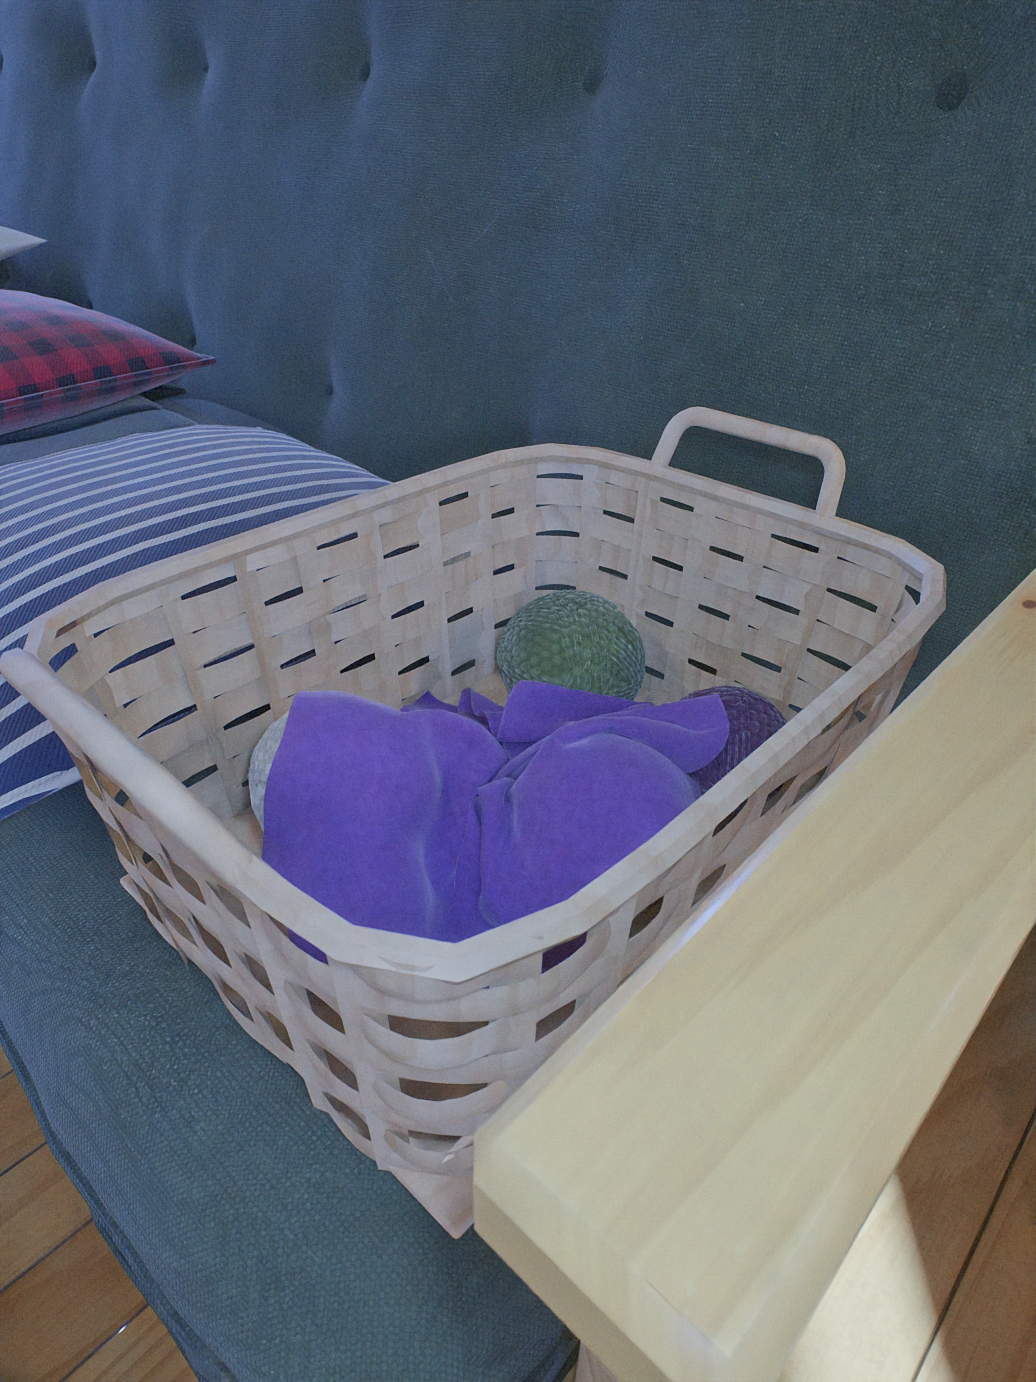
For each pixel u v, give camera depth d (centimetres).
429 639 55.5
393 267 85.0
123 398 85.4
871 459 60.6
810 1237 14.7
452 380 84.0
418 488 50.2
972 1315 67.5
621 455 54.4
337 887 37.8
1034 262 52.0
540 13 70.9
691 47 62.5
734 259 62.9
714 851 29.7
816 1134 16.0
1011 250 52.8
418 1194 31.5
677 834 26.3
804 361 61.3
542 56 72.0
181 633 42.5
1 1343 64.7
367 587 50.3
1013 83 51.8
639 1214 14.8
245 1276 31.2
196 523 57.2
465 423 84.2
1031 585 33.9
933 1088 17.4
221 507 59.2
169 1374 63.3
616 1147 15.7
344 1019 25.9
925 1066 17.4
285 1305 30.6
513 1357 31.0
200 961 37.1
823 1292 14.8
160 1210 33.3
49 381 77.9
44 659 34.2
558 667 49.7
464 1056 25.5
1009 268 53.0
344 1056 28.0
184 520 57.3
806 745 33.6
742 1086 16.7
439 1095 34.6
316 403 99.1
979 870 21.5
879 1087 16.8
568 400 74.9
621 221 68.0
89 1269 68.8
